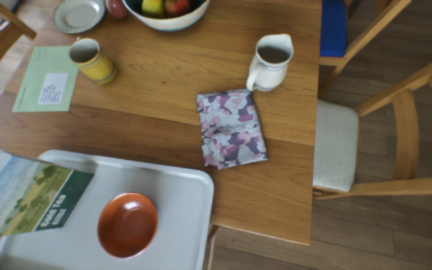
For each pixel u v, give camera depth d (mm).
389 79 1406
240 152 492
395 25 1556
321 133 821
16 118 552
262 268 1065
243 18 642
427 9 1598
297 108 536
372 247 1080
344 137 811
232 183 478
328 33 983
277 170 485
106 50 618
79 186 447
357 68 1442
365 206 1147
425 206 1137
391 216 1126
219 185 478
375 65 1446
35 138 531
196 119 534
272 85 506
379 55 1472
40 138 530
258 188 473
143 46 618
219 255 1090
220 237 1118
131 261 420
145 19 533
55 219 417
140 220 438
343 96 1374
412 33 1527
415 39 1508
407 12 1594
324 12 1027
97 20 638
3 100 572
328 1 1052
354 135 816
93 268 418
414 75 622
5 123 548
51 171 365
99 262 421
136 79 581
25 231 361
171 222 442
